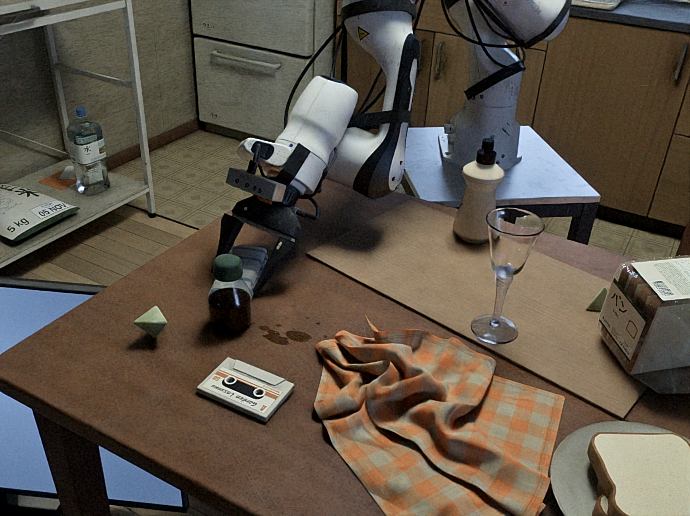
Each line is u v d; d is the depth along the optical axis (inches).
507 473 28.85
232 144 129.34
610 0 99.77
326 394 33.10
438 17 106.04
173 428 30.93
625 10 94.90
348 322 38.20
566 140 104.73
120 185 100.43
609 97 98.89
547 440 31.23
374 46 41.61
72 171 103.55
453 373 34.74
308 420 31.71
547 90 102.79
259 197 40.18
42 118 102.66
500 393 33.76
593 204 56.64
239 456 29.72
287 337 36.84
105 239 97.97
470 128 58.64
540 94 103.57
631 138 99.91
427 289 41.00
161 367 34.37
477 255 44.60
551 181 58.25
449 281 41.84
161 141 126.36
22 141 100.79
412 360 34.84
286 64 116.55
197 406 32.17
